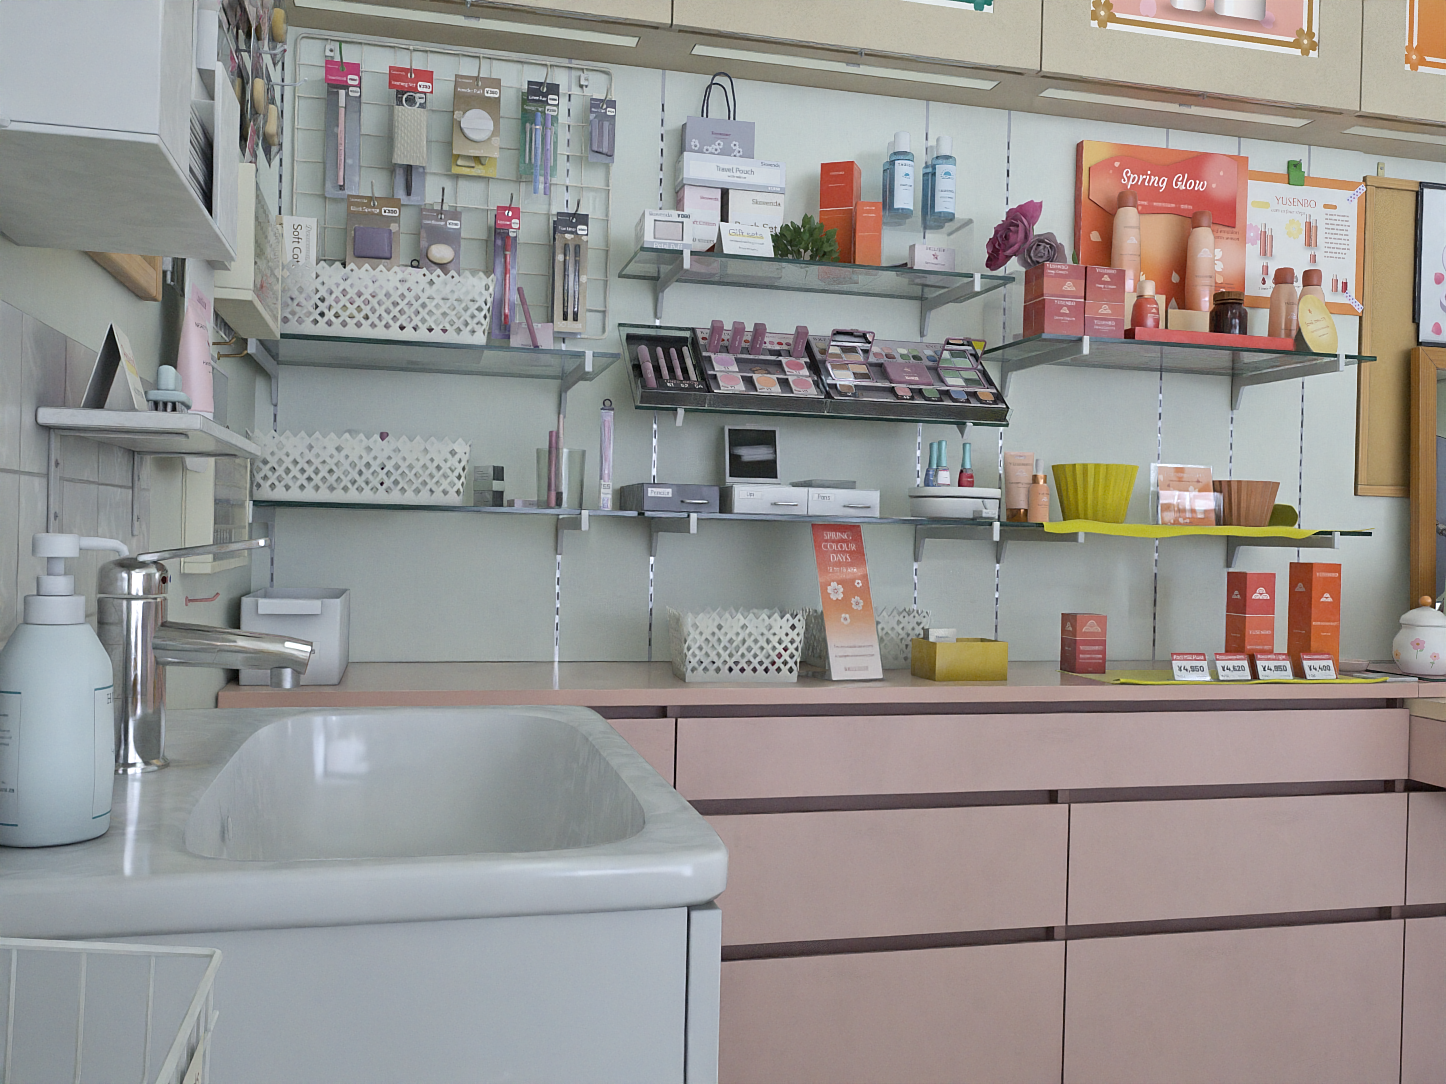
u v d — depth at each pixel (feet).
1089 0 6.865
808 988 6.005
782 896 5.967
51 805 2.162
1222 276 7.673
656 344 6.694
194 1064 1.444
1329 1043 6.738
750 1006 5.935
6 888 1.945
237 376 5.756
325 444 5.550
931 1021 6.165
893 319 7.275
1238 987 6.594
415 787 3.848
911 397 6.560
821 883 6.015
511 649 6.757
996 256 6.900
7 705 2.154
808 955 6.021
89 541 2.266
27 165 1.943
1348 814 6.750
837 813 6.030
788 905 5.975
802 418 7.146
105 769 2.239
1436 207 8.160
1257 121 7.546
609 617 6.886
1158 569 7.725
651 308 6.923
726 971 5.904
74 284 2.975
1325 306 7.260
